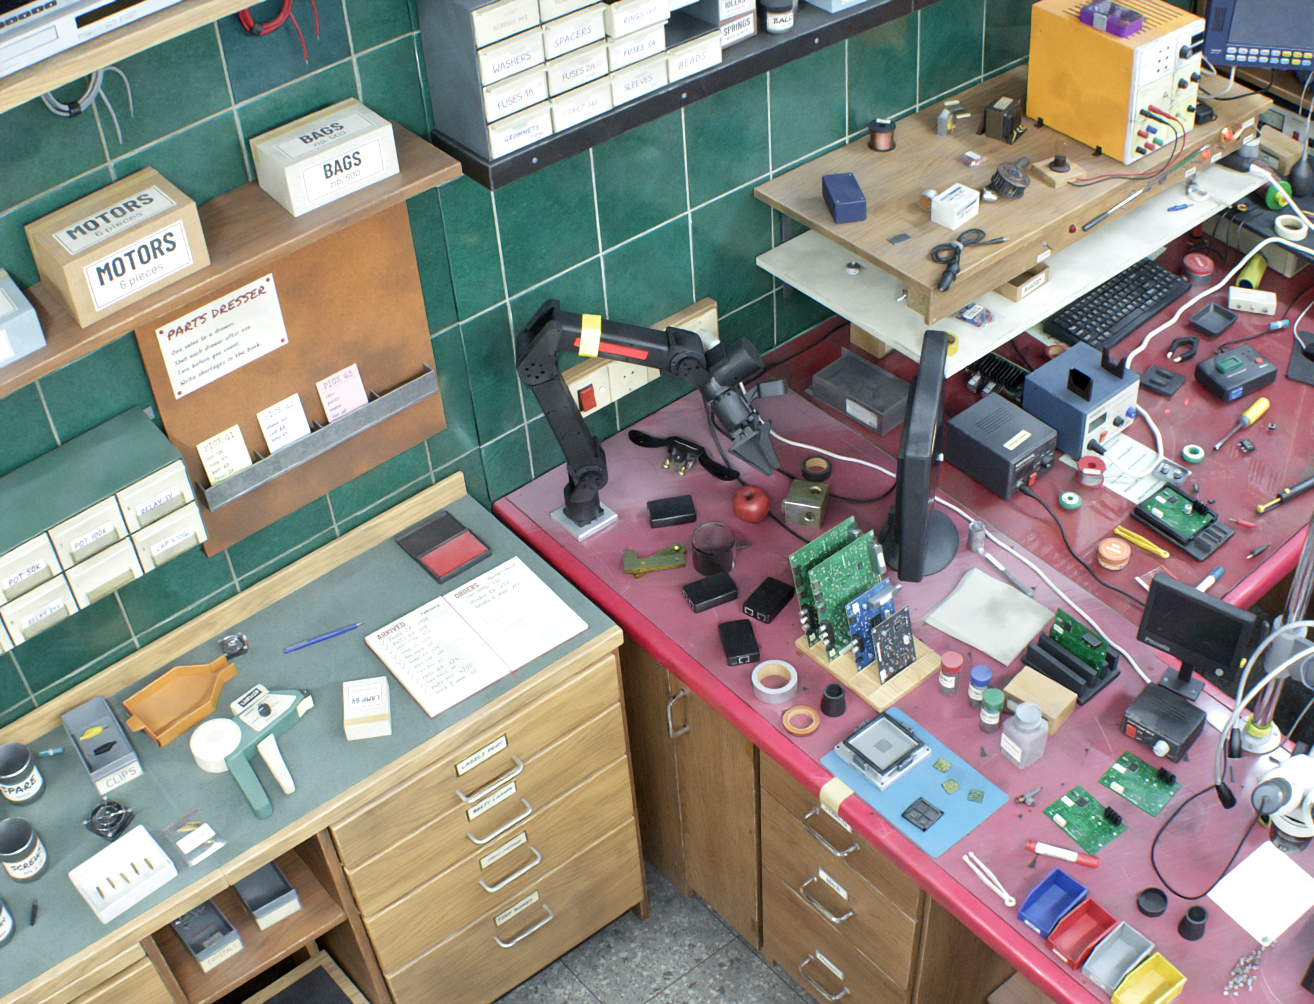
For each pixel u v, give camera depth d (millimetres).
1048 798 2369
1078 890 2210
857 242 2799
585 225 2740
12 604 2155
